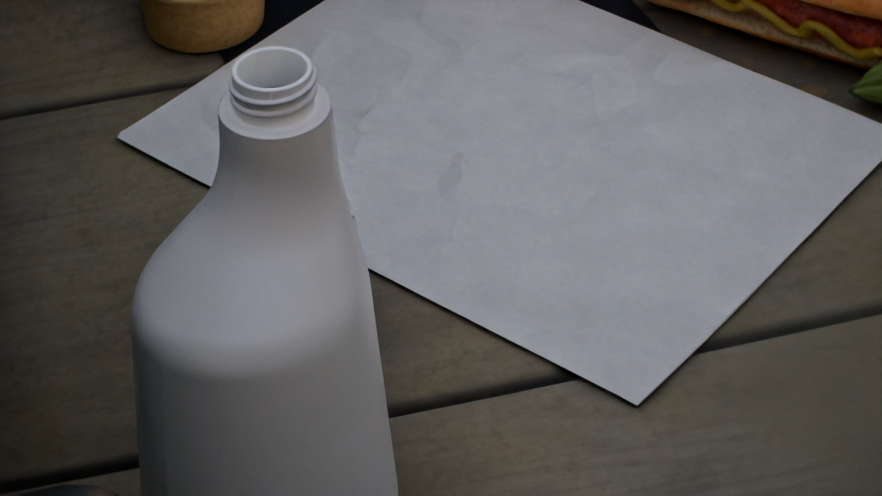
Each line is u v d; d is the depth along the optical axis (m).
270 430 0.614
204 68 0.954
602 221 0.853
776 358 0.785
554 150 0.894
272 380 0.604
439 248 0.839
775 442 0.747
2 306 0.813
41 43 0.974
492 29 0.974
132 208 0.866
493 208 0.860
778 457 0.741
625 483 0.731
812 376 0.777
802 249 0.841
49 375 0.779
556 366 0.783
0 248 0.844
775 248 0.838
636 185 0.873
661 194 0.868
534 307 0.808
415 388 0.773
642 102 0.925
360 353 0.630
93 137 0.909
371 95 0.929
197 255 0.609
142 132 0.906
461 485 0.731
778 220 0.853
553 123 0.911
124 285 0.824
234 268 0.603
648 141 0.900
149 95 0.936
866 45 0.921
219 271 0.604
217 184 0.610
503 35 0.970
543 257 0.834
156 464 0.634
